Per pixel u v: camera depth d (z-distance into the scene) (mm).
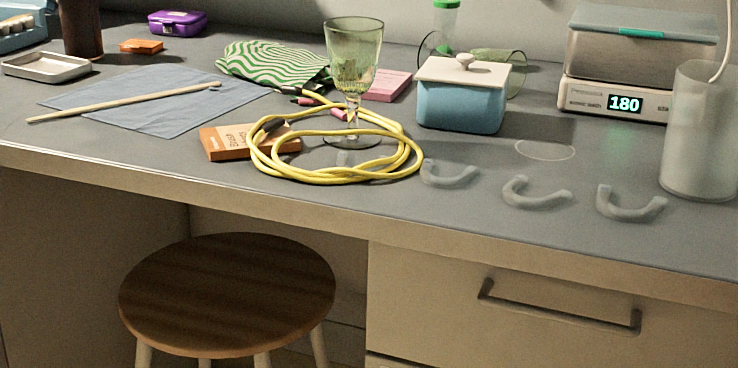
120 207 1323
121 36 1276
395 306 824
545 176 815
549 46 1188
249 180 790
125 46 1189
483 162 844
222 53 1200
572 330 761
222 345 994
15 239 1101
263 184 782
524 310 728
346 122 944
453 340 815
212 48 1224
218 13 1367
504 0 1185
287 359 1637
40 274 1162
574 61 962
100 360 1342
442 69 930
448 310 802
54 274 1192
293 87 991
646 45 925
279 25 1335
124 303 1072
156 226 1438
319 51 1222
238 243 1222
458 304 795
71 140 875
